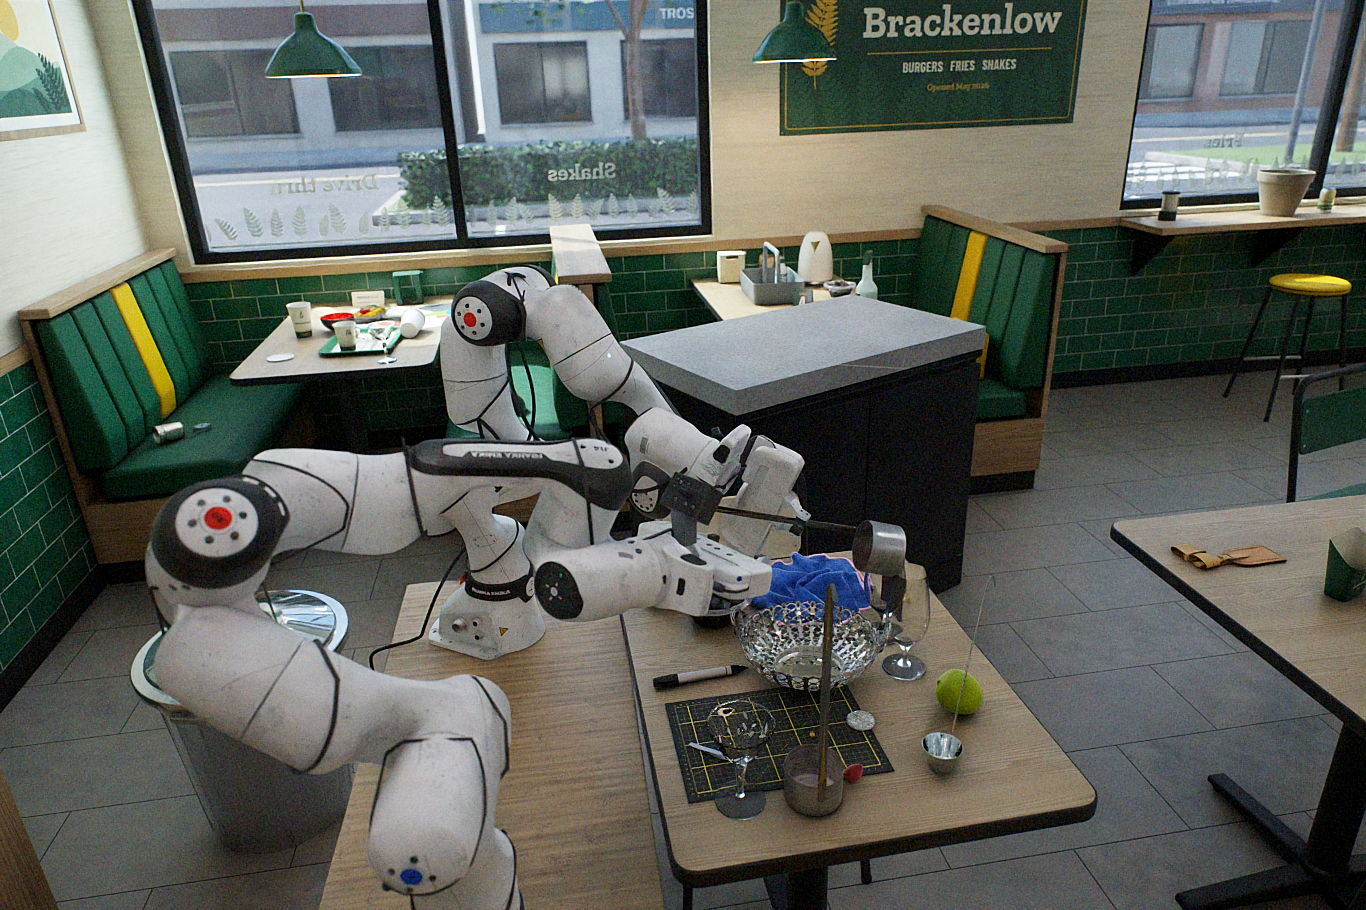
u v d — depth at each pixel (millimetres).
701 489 1134
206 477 3264
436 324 3807
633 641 1631
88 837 2237
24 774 2452
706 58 4184
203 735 1993
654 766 1335
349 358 3377
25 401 2972
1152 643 2842
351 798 1376
